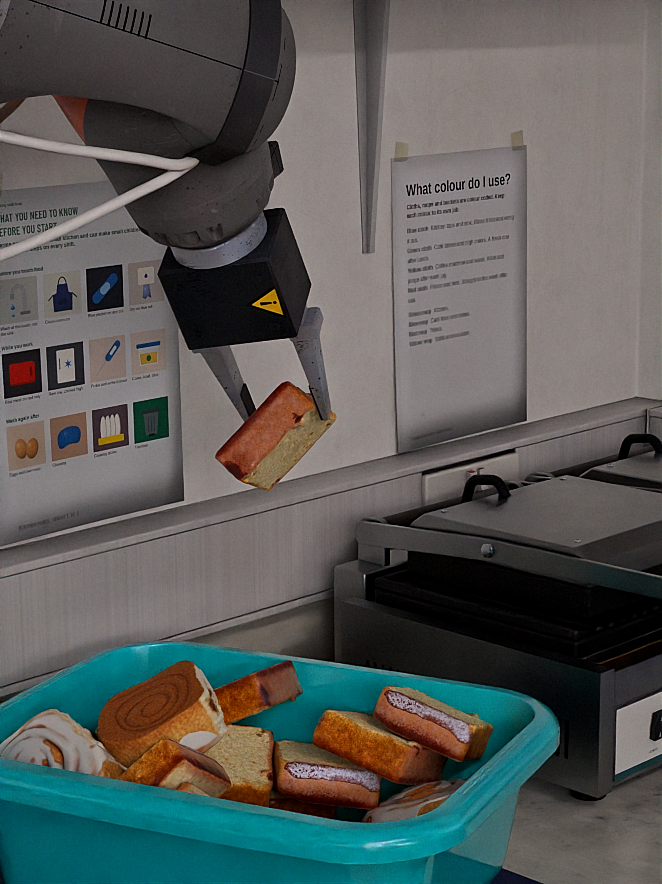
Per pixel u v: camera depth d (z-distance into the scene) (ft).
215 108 3.884
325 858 4.165
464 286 6.852
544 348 7.229
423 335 6.731
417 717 4.790
